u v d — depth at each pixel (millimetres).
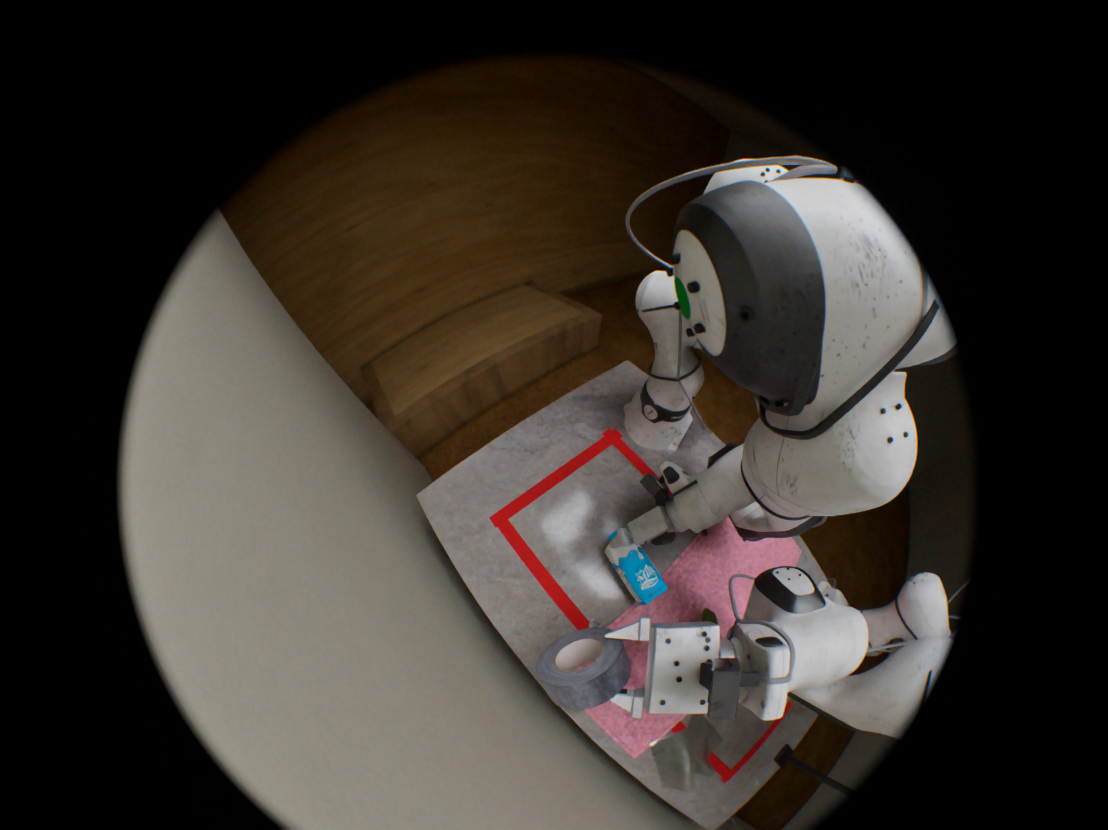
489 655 477
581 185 1131
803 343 53
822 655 109
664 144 829
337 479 372
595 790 260
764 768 227
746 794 199
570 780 255
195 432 84
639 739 328
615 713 358
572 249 1703
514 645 426
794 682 115
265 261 426
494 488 556
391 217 755
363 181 465
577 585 471
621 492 545
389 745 122
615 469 567
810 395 71
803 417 92
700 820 189
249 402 183
